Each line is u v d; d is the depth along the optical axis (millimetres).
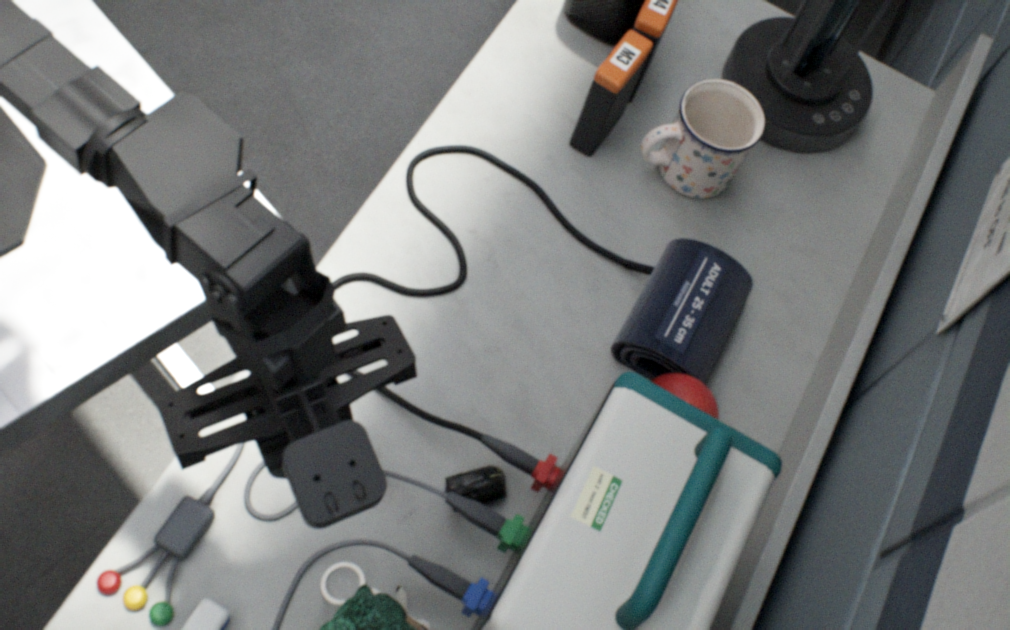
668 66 1247
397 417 1002
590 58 1232
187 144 609
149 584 900
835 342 1074
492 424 1016
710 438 756
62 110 608
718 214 1168
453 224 1104
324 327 626
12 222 1013
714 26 1287
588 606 730
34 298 994
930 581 624
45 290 999
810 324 1127
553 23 1245
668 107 1221
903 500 740
